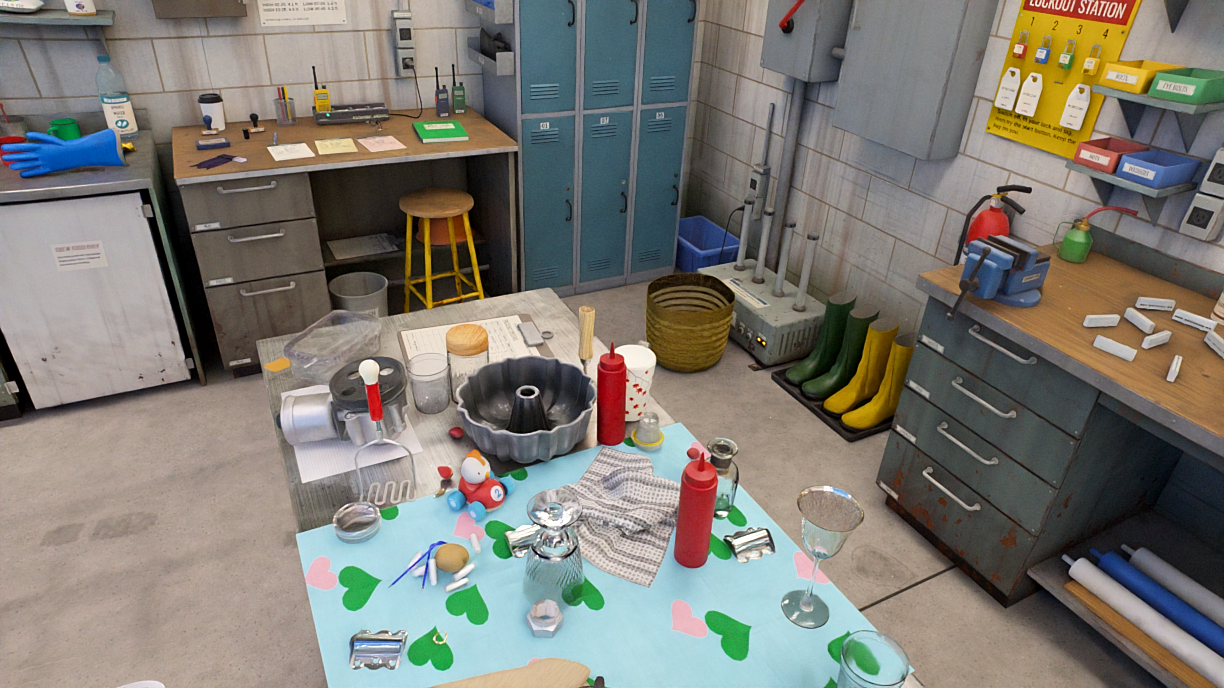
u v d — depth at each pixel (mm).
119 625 2074
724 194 4142
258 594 2186
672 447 1437
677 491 1279
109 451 2690
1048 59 2405
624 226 3821
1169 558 2190
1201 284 2135
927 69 2636
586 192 3625
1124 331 1929
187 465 2647
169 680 1939
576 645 1053
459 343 1446
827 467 2791
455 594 1119
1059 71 2382
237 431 2821
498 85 3420
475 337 1461
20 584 2182
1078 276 2212
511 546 1187
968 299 2048
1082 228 2260
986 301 2042
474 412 1456
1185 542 2250
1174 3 2038
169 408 2922
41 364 2732
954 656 2108
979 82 2651
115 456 2669
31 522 2385
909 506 2452
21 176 2503
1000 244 1986
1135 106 2164
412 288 3403
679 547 1171
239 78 3133
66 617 2090
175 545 2330
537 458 1360
